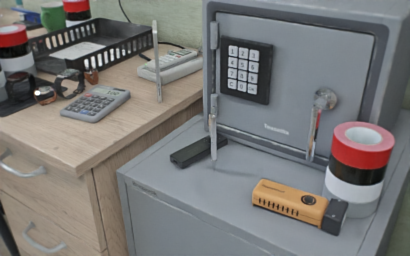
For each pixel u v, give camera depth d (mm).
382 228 613
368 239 594
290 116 729
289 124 738
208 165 767
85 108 865
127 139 801
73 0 1335
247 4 679
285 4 640
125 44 1143
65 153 740
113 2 1381
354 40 603
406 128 875
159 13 1281
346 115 664
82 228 854
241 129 812
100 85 964
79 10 1293
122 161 823
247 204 667
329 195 645
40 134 803
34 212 977
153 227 768
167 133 932
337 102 663
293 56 673
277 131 760
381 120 669
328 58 639
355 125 631
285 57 683
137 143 848
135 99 937
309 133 663
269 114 755
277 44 681
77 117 847
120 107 902
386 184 706
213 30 730
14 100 906
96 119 836
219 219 639
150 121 848
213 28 728
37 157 831
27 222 1038
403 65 709
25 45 1011
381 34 574
